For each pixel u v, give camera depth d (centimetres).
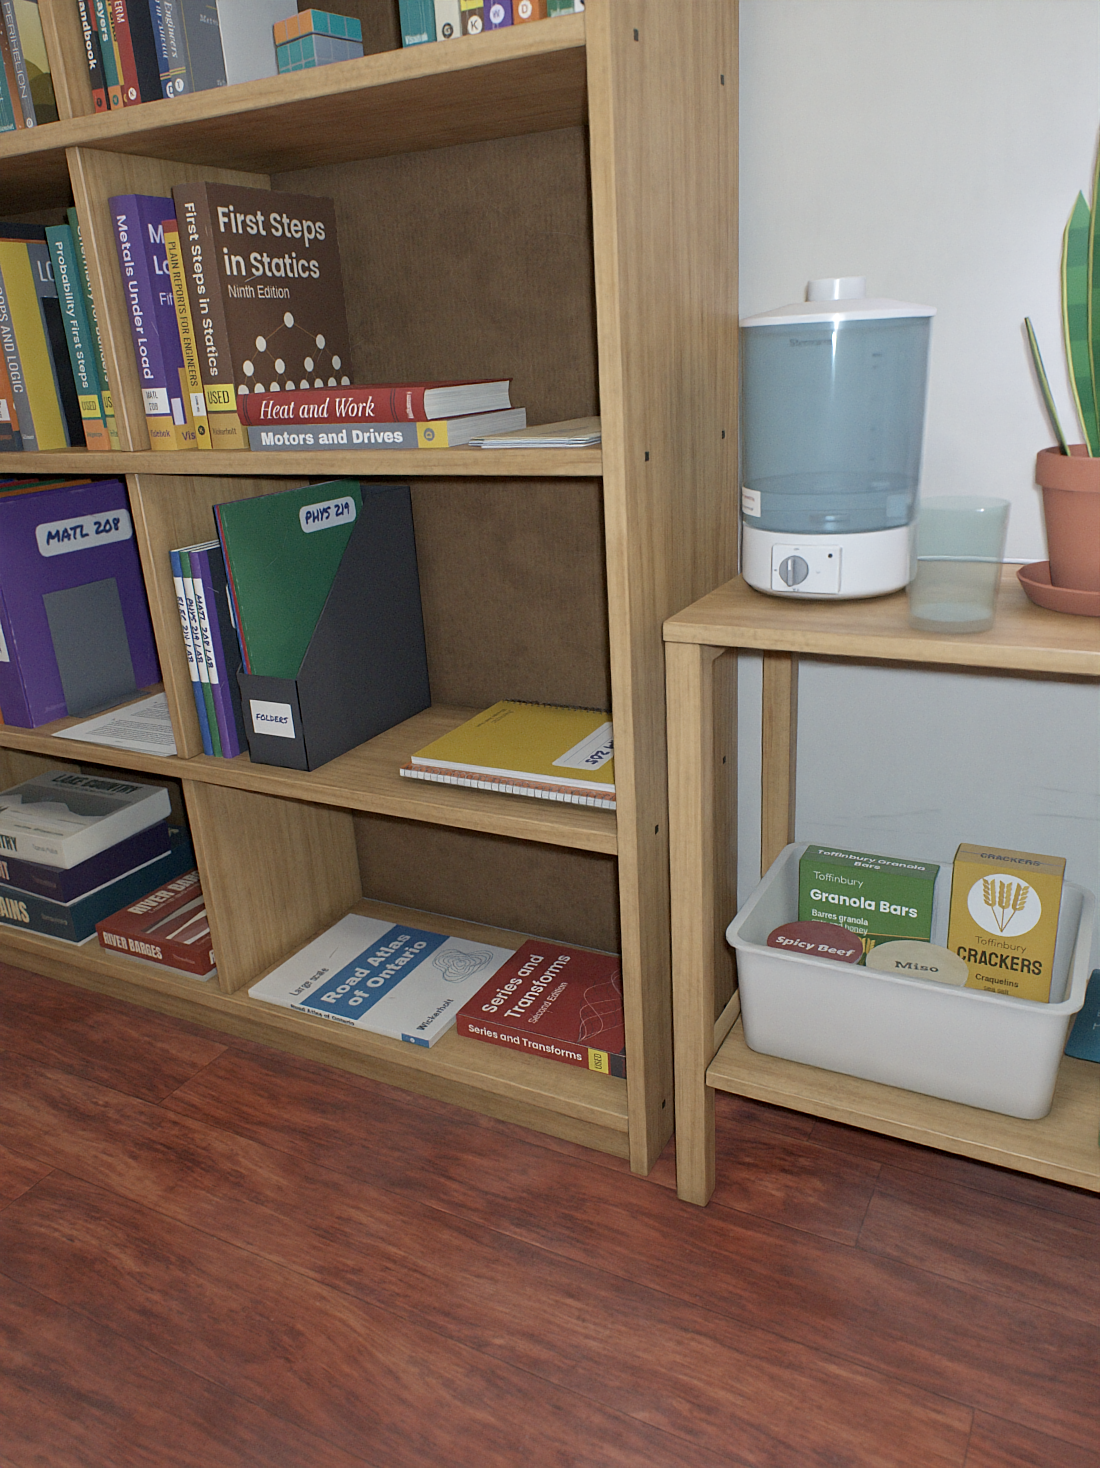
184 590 124.6
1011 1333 96.1
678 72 92.2
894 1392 91.4
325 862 155.8
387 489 136.5
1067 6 92.6
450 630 141.2
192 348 113.6
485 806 112.2
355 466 104.1
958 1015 95.7
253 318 114.1
